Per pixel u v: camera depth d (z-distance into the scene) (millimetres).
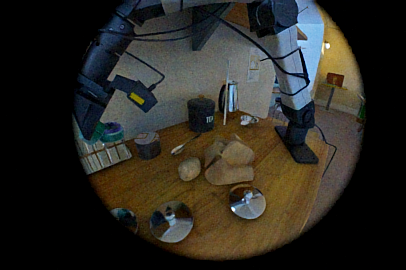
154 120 460
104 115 339
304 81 301
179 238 158
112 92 206
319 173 288
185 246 154
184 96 522
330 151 1699
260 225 187
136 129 422
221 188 254
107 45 169
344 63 3090
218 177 265
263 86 1004
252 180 274
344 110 3367
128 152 298
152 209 202
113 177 251
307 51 2918
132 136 418
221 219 197
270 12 206
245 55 726
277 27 225
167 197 227
